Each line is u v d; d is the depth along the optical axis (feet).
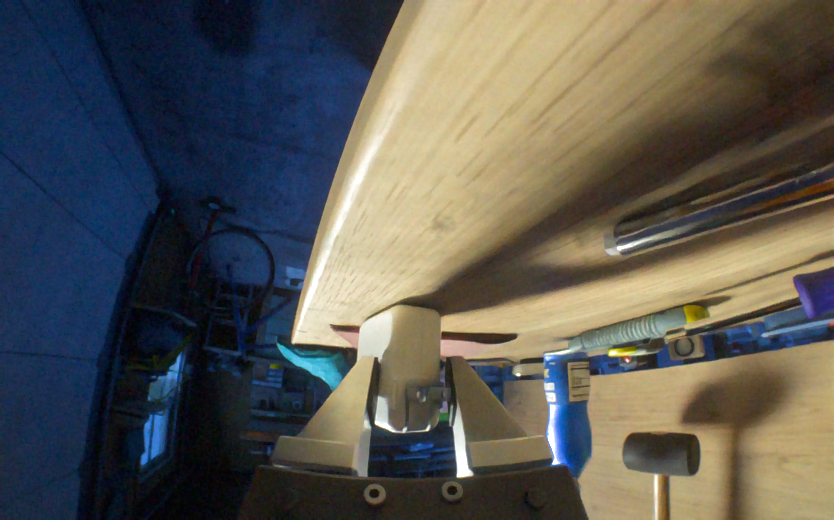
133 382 4.381
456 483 0.218
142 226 4.064
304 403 11.146
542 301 0.460
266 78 2.794
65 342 2.354
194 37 2.151
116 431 3.626
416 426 0.411
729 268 0.297
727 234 0.216
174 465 6.251
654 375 1.231
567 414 1.061
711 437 0.869
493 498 0.210
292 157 4.120
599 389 1.527
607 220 0.222
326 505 0.202
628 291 0.403
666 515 0.783
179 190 4.752
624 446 1.033
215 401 9.583
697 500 0.816
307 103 3.194
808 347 0.610
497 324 0.645
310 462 0.266
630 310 0.522
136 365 3.941
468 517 0.195
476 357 1.517
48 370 2.045
